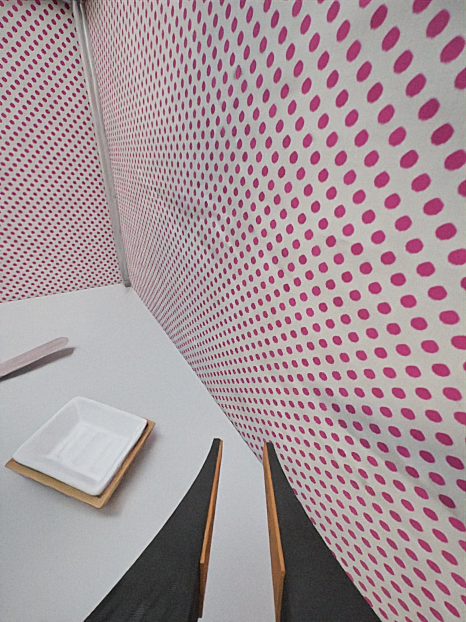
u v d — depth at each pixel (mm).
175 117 273
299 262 179
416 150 108
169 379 417
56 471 239
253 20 160
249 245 221
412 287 123
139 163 406
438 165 104
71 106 498
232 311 275
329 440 198
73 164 542
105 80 446
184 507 78
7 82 437
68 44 458
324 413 196
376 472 168
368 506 182
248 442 325
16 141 476
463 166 98
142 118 350
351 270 147
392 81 109
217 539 241
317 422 205
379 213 127
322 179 148
